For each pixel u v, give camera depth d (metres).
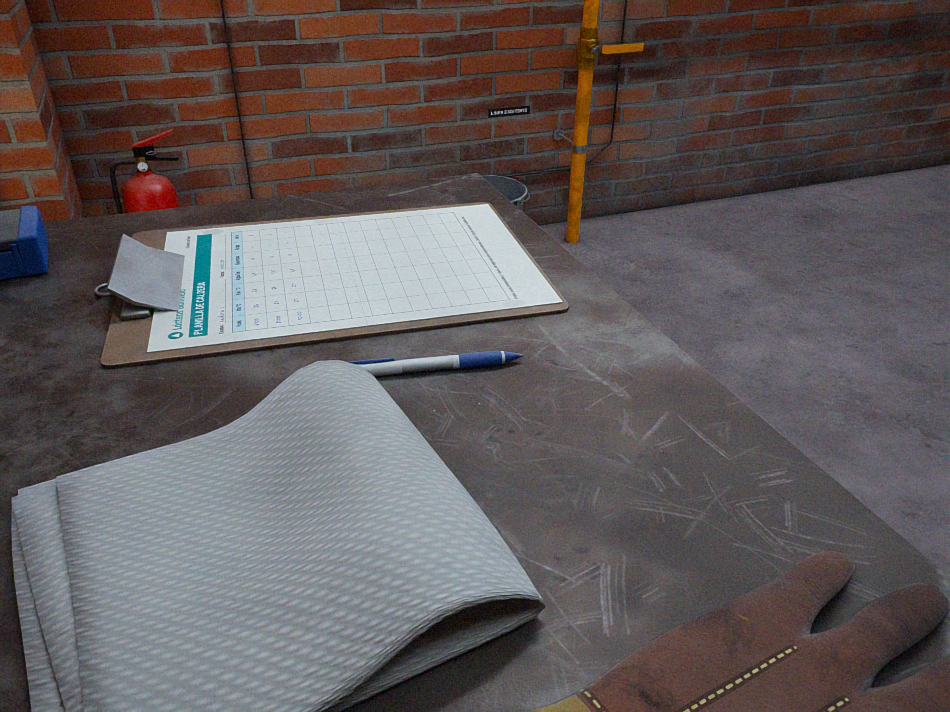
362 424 0.409
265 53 2.413
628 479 0.428
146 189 2.302
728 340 2.323
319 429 0.413
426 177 2.798
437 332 0.563
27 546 0.375
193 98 2.404
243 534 0.377
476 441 0.456
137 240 0.690
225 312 0.579
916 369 2.194
